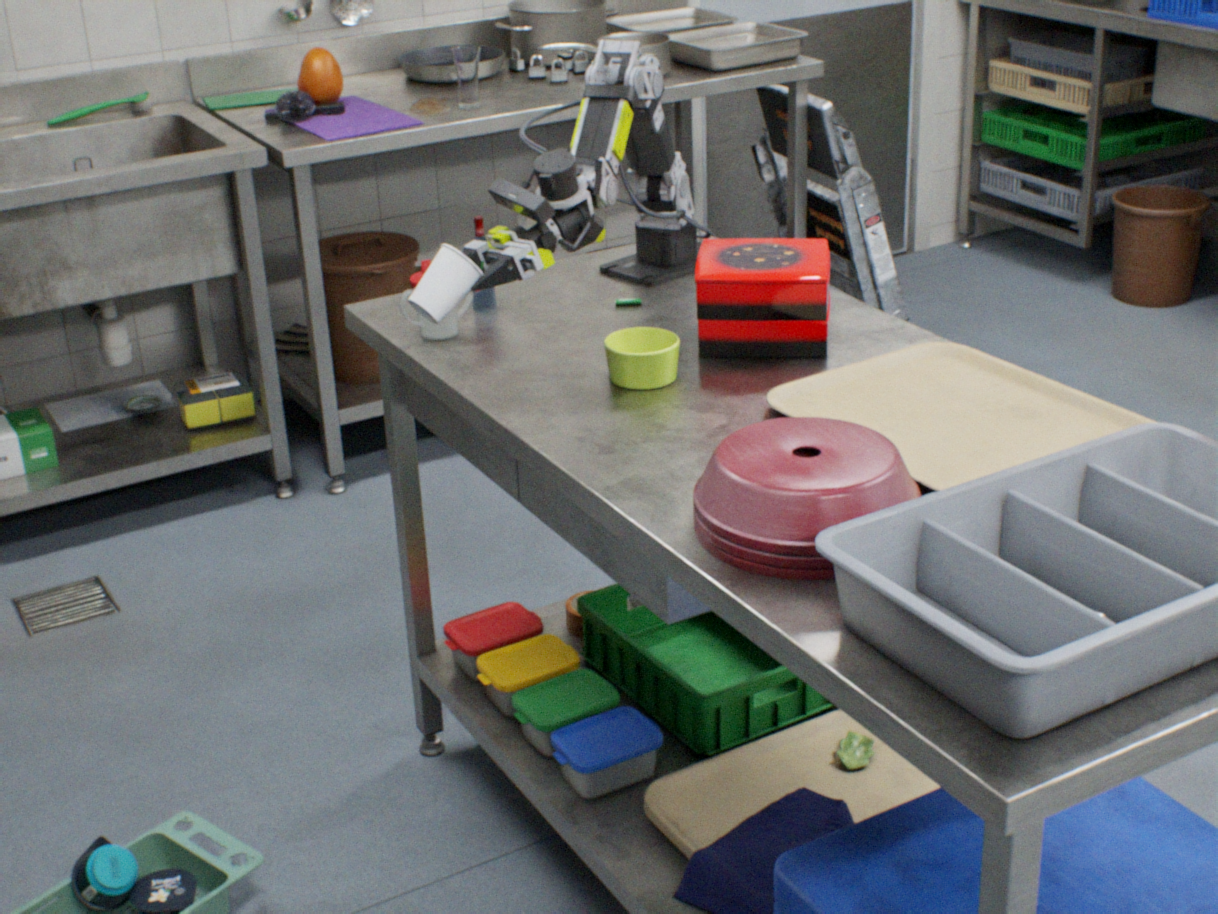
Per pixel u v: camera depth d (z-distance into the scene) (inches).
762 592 71.46
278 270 178.42
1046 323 196.53
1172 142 207.46
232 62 167.08
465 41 178.94
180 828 114.28
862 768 101.56
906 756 62.42
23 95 158.16
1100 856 81.87
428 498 159.95
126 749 123.23
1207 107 183.98
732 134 201.67
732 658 115.05
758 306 94.90
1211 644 64.56
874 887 80.41
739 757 102.62
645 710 109.85
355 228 181.21
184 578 147.12
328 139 148.12
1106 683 61.80
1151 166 227.88
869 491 72.20
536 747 106.47
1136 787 86.80
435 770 119.31
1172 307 199.81
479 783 117.68
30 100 158.64
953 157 220.82
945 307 202.85
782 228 193.90
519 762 105.05
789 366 95.00
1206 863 81.08
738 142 202.53
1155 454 76.30
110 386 170.59
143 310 172.47
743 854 94.29
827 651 66.91
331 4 169.59
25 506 148.32
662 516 78.39
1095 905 78.63
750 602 70.72
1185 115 211.29
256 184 173.83
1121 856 81.80
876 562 69.25
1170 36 182.73
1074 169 225.37
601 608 115.54
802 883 80.88
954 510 70.84
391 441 110.56
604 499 80.31
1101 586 67.79
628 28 178.13
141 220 146.02
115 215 144.72
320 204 178.18
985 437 84.59
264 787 118.24
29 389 169.37
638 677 109.33
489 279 91.16
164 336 174.61
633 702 110.78
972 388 90.47
